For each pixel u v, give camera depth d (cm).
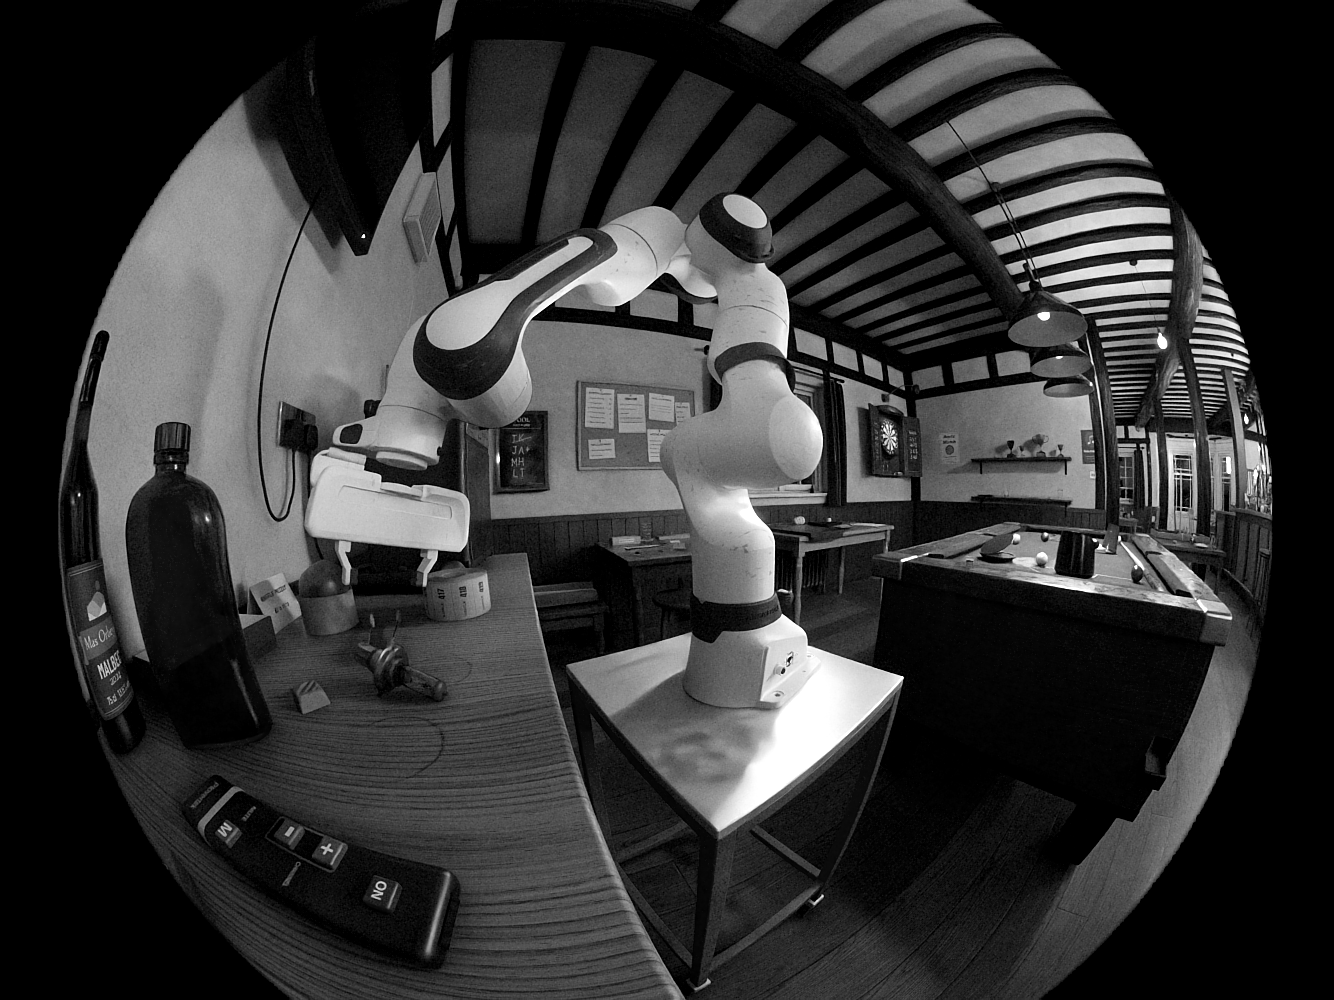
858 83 54.5
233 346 20.9
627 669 52.8
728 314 42.2
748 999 25.8
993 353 276.5
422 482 54.9
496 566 72.3
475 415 32.7
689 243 40.5
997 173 70.6
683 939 45.5
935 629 80.7
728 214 33.7
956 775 81.0
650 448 257.8
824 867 47.1
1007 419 280.1
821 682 44.8
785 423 33.2
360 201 31.6
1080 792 27.4
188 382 13.4
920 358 375.3
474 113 73.0
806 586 321.3
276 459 38.0
